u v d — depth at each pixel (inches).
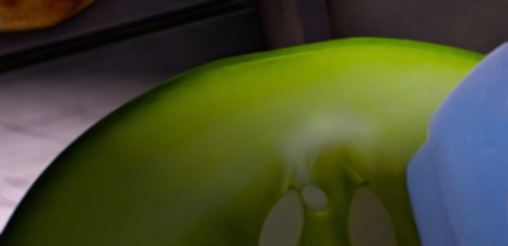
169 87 3.88
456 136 2.68
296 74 3.86
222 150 3.67
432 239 2.61
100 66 14.71
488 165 2.50
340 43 3.94
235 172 3.61
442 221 2.61
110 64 14.75
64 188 3.63
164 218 3.51
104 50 14.74
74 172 3.67
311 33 12.58
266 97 3.80
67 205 3.58
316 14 12.61
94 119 14.63
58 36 14.59
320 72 3.86
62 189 3.63
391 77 3.81
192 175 3.61
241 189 3.57
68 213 3.56
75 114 14.57
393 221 3.45
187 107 3.81
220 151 3.67
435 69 3.82
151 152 3.69
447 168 2.65
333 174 3.58
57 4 14.05
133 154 3.70
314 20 12.60
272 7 14.39
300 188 3.57
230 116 3.76
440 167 2.69
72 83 14.59
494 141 2.54
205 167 3.63
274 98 3.80
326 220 3.47
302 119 3.73
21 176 14.30
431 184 2.74
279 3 14.03
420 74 3.81
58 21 14.26
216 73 3.90
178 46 15.04
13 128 14.32
